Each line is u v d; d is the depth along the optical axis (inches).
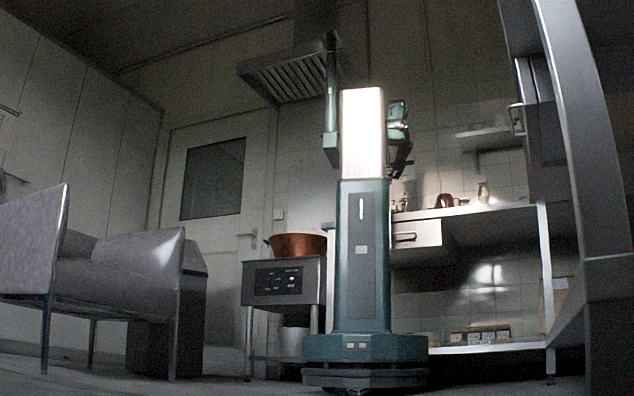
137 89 185.12
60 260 65.91
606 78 38.89
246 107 156.33
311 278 107.22
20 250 69.19
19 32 115.95
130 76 190.08
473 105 125.14
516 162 116.01
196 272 110.33
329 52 96.46
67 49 132.85
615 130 46.03
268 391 77.99
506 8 36.97
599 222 13.26
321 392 79.96
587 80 14.57
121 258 87.54
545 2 15.98
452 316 111.89
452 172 122.40
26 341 110.43
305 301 106.17
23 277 66.78
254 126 153.30
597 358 12.15
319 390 85.81
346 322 76.72
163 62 183.25
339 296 78.30
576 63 14.89
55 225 65.73
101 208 142.47
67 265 66.27
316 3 144.74
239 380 114.54
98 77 144.97
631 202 82.20
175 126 167.76
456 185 120.98
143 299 77.85
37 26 121.85
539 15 16.01
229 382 101.31
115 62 186.73
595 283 12.75
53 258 64.19
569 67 14.97
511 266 109.46
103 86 146.89
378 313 76.05
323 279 108.34
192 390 68.22
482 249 113.61
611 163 13.55
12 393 33.94
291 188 140.67
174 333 83.05
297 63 131.21
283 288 109.13
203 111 164.99
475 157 116.55
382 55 141.69
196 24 165.93
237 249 142.36
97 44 174.00
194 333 106.57
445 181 122.51
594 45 40.05
